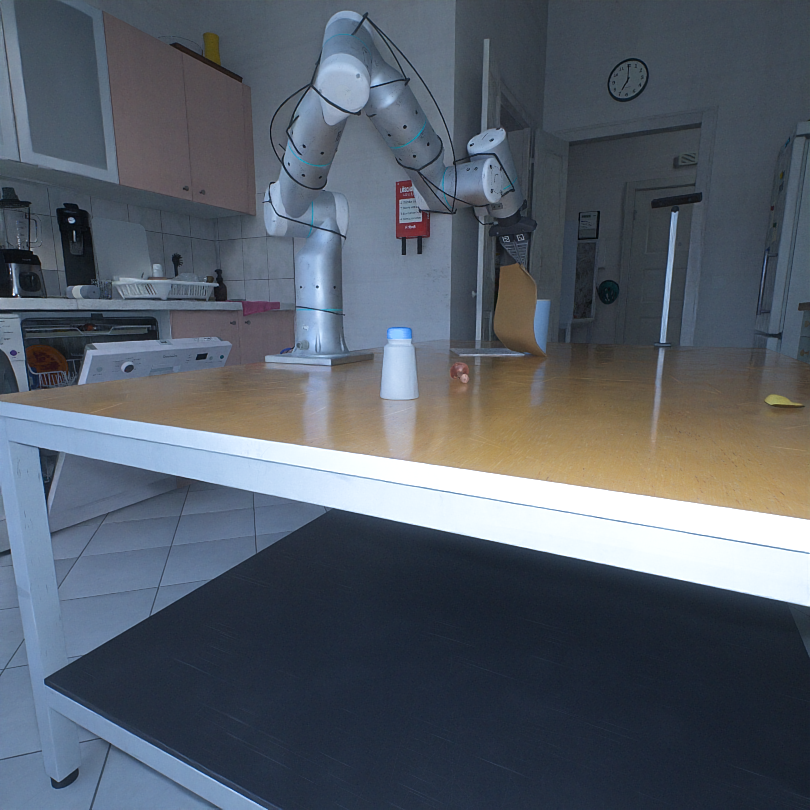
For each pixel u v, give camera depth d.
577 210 5.578
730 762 0.718
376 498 0.501
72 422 0.695
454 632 1.007
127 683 0.869
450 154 2.453
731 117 3.302
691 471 0.437
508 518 0.442
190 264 3.095
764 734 0.765
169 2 2.831
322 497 0.532
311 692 0.849
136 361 1.803
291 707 0.817
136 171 2.368
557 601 1.115
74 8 2.077
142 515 2.174
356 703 0.825
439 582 1.193
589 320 5.081
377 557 1.313
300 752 0.733
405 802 0.659
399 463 0.471
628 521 0.388
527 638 0.989
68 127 2.096
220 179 2.795
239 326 2.680
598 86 3.621
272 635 0.998
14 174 2.132
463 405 0.741
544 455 0.485
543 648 0.960
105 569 1.721
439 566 1.267
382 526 1.502
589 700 0.832
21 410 0.749
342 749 0.739
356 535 1.442
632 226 5.357
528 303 1.497
